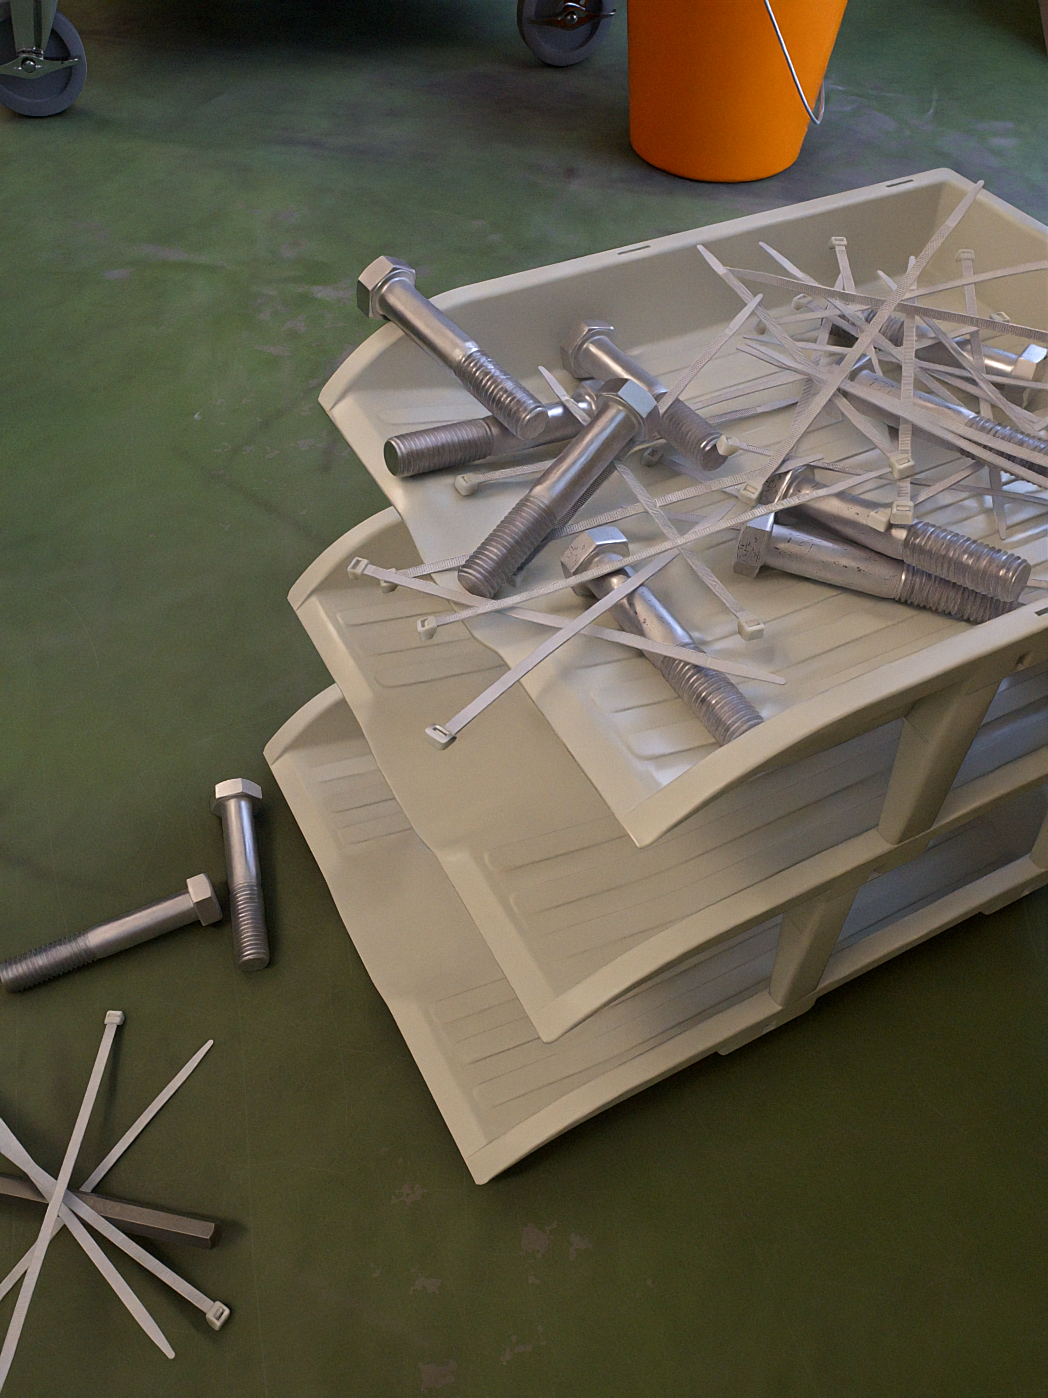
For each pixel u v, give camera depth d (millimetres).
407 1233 532
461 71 1429
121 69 1406
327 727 695
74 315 1040
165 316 1043
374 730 566
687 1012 604
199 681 754
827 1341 507
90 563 825
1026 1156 563
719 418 554
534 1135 526
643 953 453
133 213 1168
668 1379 496
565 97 1385
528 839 522
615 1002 607
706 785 377
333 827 657
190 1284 516
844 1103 578
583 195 1219
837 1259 530
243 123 1315
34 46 1248
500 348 566
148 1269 510
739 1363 501
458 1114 551
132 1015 600
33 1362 495
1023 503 526
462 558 486
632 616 440
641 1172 553
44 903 642
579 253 1138
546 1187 548
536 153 1283
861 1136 567
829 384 493
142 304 1055
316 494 883
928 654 397
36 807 684
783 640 464
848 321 600
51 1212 508
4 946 624
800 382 586
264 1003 606
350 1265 523
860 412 519
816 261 628
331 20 1531
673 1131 567
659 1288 520
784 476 485
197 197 1195
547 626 458
